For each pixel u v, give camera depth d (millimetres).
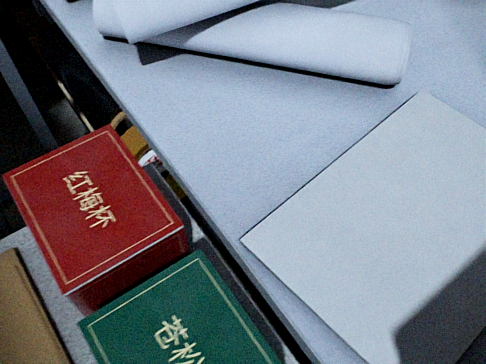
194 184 519
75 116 1607
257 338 309
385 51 542
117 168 389
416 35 647
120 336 312
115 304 324
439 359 398
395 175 504
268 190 512
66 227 359
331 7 685
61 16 688
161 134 560
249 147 546
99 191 376
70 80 871
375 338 410
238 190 513
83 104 848
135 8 506
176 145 551
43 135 1095
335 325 417
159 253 368
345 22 555
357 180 502
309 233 468
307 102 583
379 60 546
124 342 310
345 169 510
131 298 326
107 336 312
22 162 1503
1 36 1853
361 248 458
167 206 367
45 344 397
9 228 1372
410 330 413
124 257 344
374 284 437
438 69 610
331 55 557
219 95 594
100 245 350
